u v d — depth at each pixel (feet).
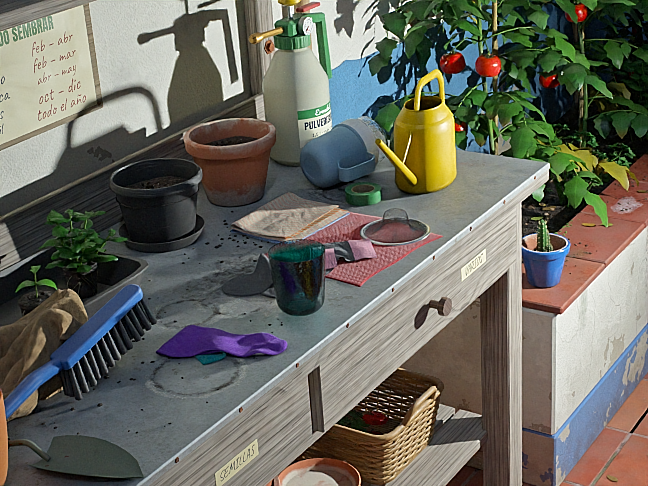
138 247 6.529
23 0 5.597
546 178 7.392
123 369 5.401
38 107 6.503
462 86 10.647
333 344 5.613
